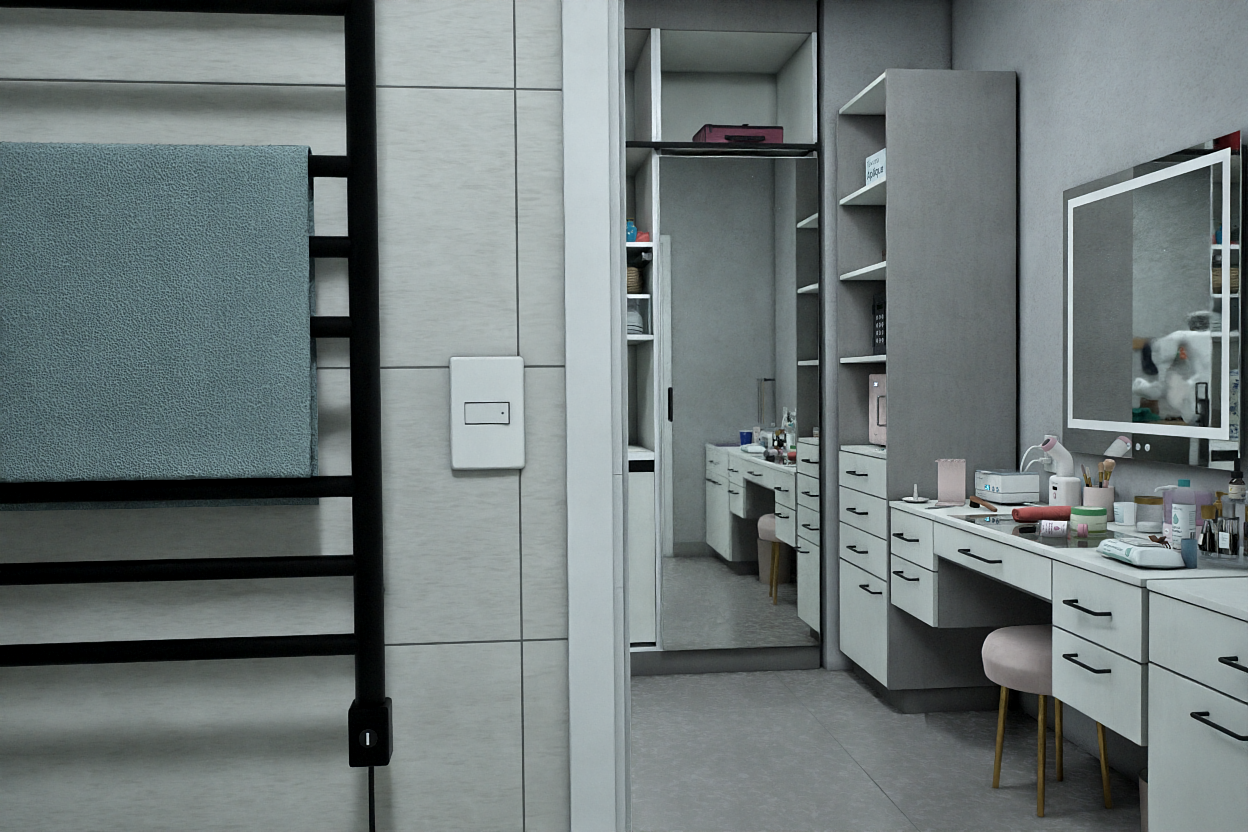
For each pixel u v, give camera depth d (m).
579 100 1.160
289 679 1.155
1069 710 3.508
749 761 3.345
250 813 1.154
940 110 3.753
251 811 1.154
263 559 1.071
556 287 1.174
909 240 3.754
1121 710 2.342
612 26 1.173
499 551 1.175
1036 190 3.685
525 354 1.172
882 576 3.837
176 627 1.141
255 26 1.134
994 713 3.802
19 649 1.047
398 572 1.164
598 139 1.163
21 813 1.130
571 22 1.157
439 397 1.164
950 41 4.368
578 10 1.157
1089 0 3.337
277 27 1.136
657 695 4.058
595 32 1.160
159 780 1.144
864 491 4.021
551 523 1.180
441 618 1.170
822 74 4.345
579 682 1.176
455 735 1.175
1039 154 3.661
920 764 3.305
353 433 1.073
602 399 1.171
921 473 3.780
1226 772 2.000
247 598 1.148
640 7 4.264
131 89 1.122
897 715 3.789
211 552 1.143
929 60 4.361
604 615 1.177
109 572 1.051
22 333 1.030
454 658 1.173
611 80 1.175
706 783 3.165
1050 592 2.644
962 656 3.813
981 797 3.040
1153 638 2.222
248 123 1.136
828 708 3.878
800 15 4.331
